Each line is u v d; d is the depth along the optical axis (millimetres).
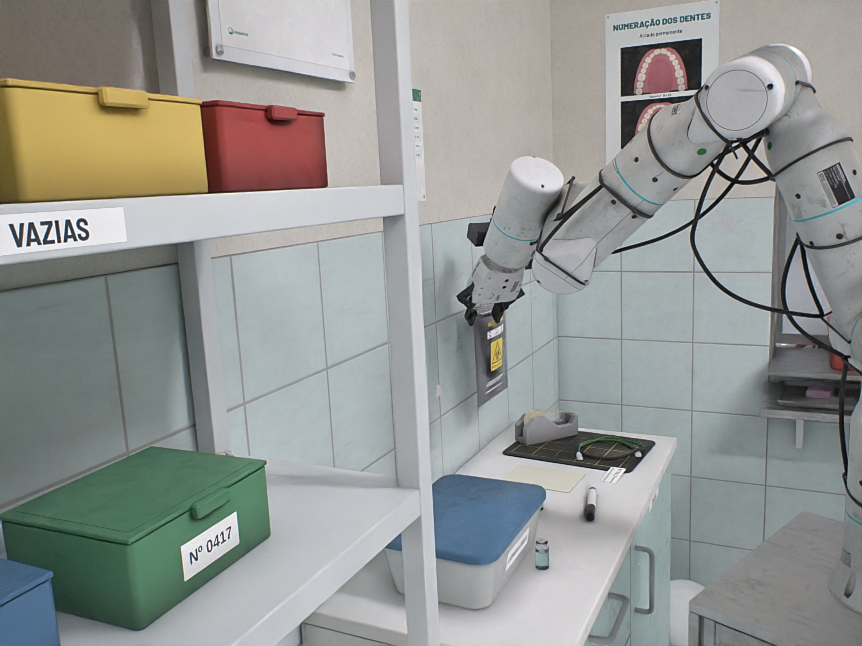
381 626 1099
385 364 1378
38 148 486
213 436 934
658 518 1690
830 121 1028
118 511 611
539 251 1242
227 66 990
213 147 636
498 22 1829
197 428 943
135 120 555
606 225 1181
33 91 482
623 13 2094
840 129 1021
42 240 403
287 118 703
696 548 2273
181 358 924
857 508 1062
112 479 681
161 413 899
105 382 825
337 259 1224
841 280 1054
